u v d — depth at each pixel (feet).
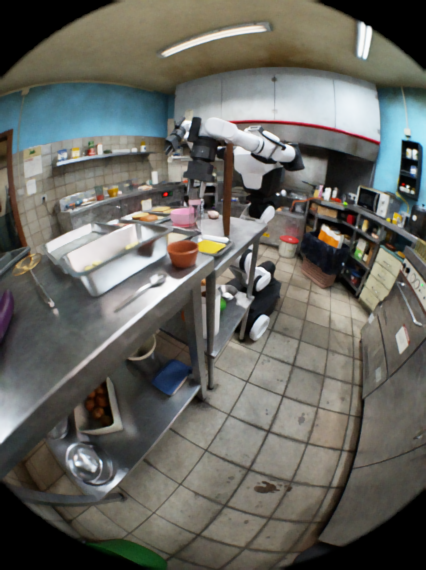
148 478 1.572
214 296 1.883
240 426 2.556
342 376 3.190
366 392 2.401
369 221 5.121
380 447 1.015
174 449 2.134
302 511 0.881
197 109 6.131
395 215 3.493
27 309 0.803
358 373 3.156
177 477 1.679
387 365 2.123
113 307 0.915
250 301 3.408
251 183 3.153
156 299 0.991
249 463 1.934
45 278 1.132
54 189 4.608
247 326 4.107
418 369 1.198
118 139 6.084
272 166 2.705
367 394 2.326
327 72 2.686
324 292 5.921
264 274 4.849
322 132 4.547
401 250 4.117
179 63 3.579
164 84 5.384
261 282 4.543
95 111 4.286
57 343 0.653
